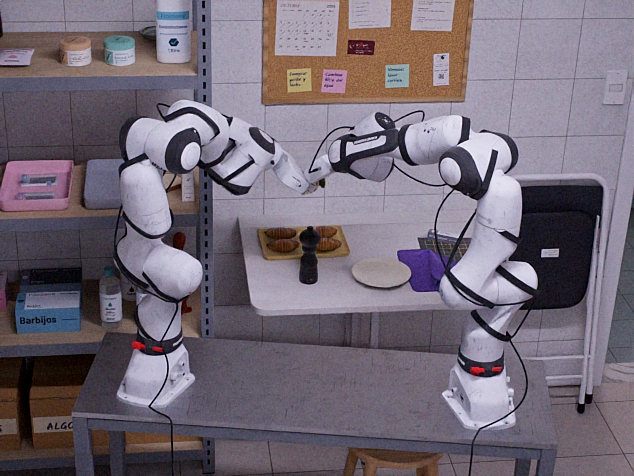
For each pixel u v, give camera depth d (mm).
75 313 3662
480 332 3037
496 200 2858
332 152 3163
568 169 4033
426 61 3779
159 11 3296
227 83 3734
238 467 3960
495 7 3736
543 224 4022
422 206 4025
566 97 3910
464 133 2919
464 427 3053
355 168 3161
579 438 4167
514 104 3897
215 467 3956
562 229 4039
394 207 4012
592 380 4256
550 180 4044
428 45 3756
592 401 4367
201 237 3523
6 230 3433
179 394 3137
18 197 3499
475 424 3056
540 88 3883
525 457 3028
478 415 3052
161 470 3933
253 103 3776
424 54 3768
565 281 4124
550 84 3881
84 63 3321
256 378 3215
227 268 4035
